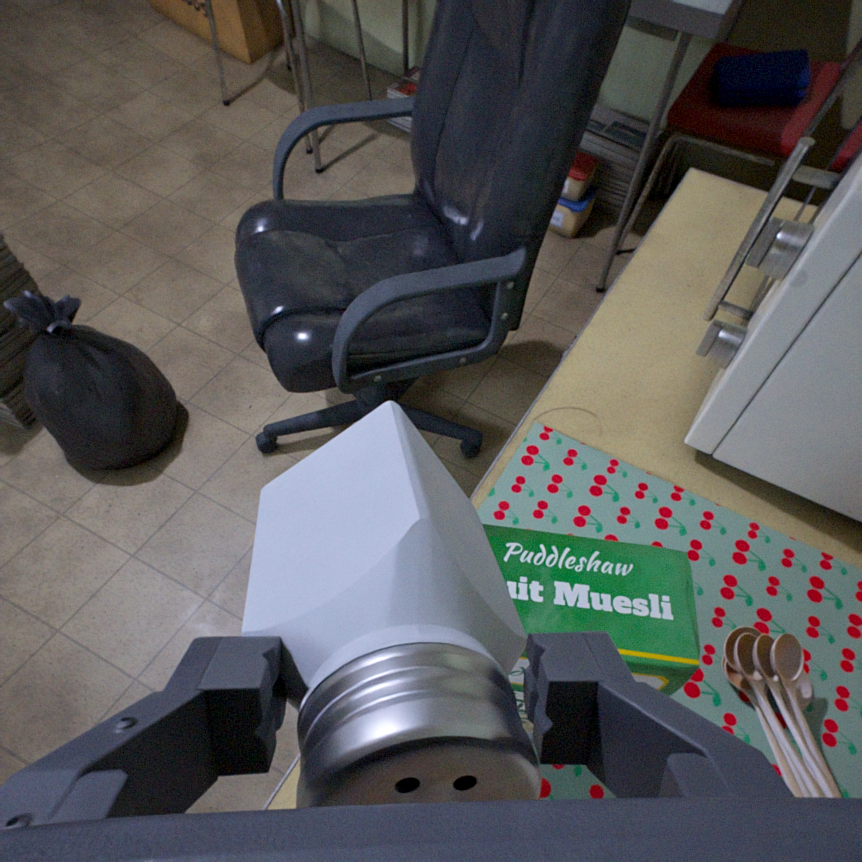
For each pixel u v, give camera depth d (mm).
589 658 104
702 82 1930
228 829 61
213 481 1658
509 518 591
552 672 100
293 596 116
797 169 535
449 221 1335
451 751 87
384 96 2681
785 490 633
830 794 436
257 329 1239
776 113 1860
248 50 2667
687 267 803
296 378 1216
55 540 1540
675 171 2365
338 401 1830
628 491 616
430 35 1223
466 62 1178
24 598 1461
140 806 87
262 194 2293
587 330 733
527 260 1162
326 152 2453
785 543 598
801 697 519
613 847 60
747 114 1855
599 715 100
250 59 2689
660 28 1571
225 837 60
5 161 2232
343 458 145
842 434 540
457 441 1786
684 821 64
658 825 63
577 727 103
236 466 1687
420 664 97
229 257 2109
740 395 560
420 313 1262
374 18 2659
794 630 552
